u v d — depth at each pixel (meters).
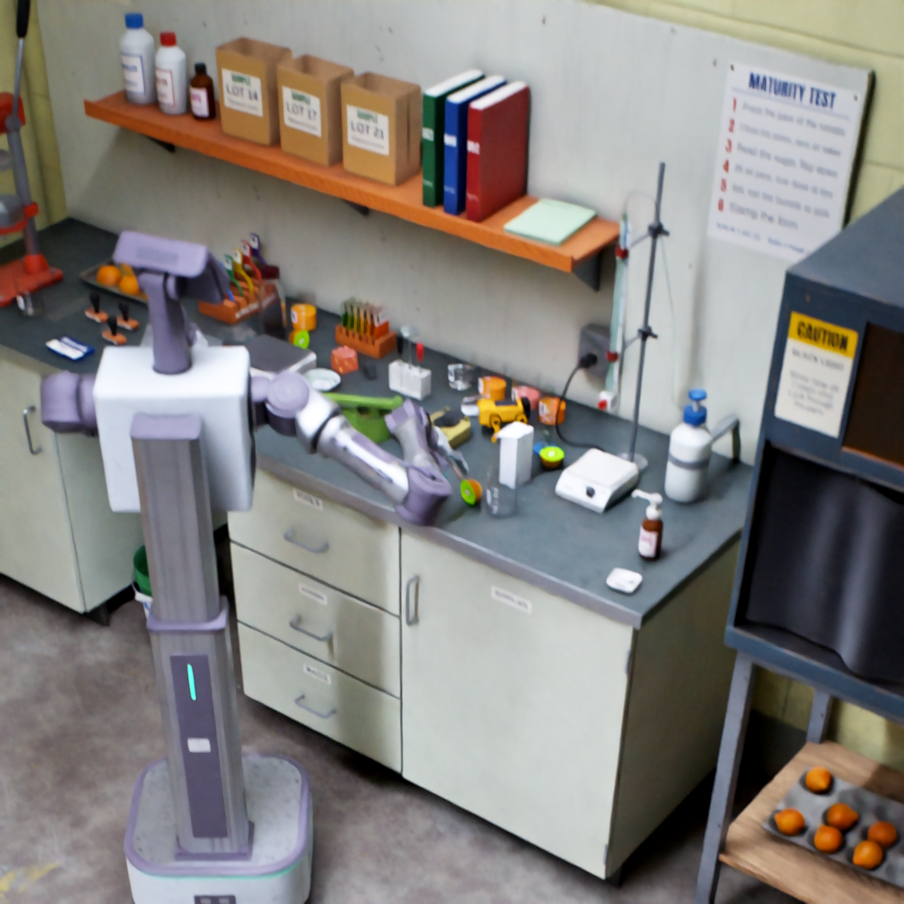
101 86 4.457
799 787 4.001
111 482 3.249
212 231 4.512
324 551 3.960
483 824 4.297
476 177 3.626
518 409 3.898
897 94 3.189
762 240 3.516
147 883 3.831
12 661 4.783
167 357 3.131
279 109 3.917
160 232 4.640
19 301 4.354
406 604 3.824
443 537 3.662
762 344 3.661
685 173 3.538
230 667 3.478
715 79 3.376
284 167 3.908
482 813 4.165
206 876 3.796
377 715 4.201
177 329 3.123
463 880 4.148
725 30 3.327
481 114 3.529
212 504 3.287
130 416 3.147
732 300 3.644
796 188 3.402
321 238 4.283
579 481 3.725
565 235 3.619
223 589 5.051
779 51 3.262
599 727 3.720
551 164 3.730
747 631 3.393
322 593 4.056
